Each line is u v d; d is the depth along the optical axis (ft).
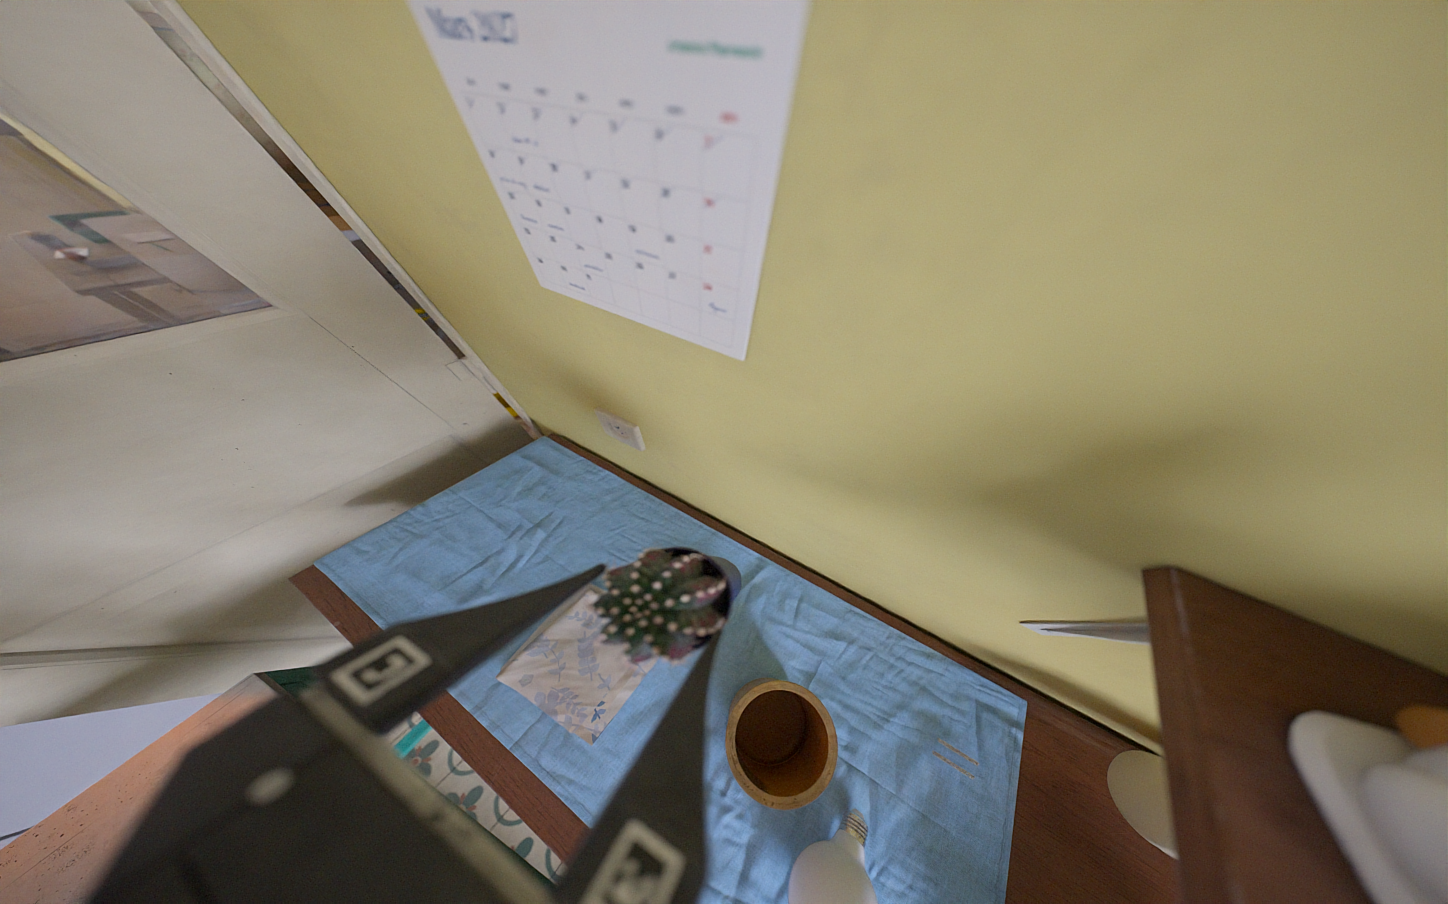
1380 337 0.307
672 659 0.540
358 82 0.700
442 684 0.397
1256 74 0.245
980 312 0.454
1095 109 0.289
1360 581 0.477
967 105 0.322
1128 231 0.333
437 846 0.276
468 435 2.355
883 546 1.162
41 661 1.442
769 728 1.313
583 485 2.031
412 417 1.987
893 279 0.476
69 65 0.830
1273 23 0.229
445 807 0.311
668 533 1.860
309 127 0.924
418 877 0.259
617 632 0.550
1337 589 0.502
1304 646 0.524
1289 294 0.314
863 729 1.340
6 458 1.087
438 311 1.578
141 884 0.229
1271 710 0.459
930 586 1.224
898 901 1.054
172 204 1.037
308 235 1.275
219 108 1.002
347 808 0.280
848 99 0.359
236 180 1.094
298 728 0.315
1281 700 0.469
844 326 0.574
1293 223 0.284
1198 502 0.505
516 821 2.753
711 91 0.404
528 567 1.671
